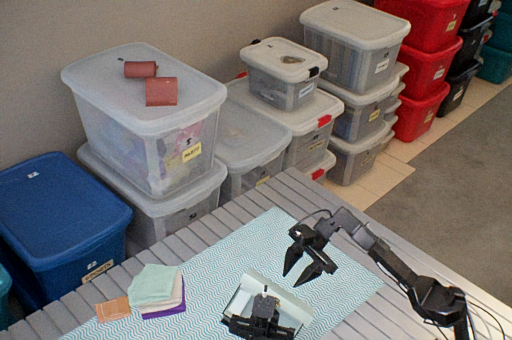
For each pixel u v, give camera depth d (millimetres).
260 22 3248
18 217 2148
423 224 3324
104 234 2093
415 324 1808
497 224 3347
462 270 3046
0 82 2261
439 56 3514
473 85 4678
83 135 2687
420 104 3710
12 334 1726
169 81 2091
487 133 4120
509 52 4520
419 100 3763
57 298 2149
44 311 1810
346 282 1935
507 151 3948
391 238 2114
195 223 2140
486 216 3400
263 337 1232
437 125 4173
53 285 2088
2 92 2286
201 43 2980
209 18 2939
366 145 3351
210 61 3093
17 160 2484
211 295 1870
